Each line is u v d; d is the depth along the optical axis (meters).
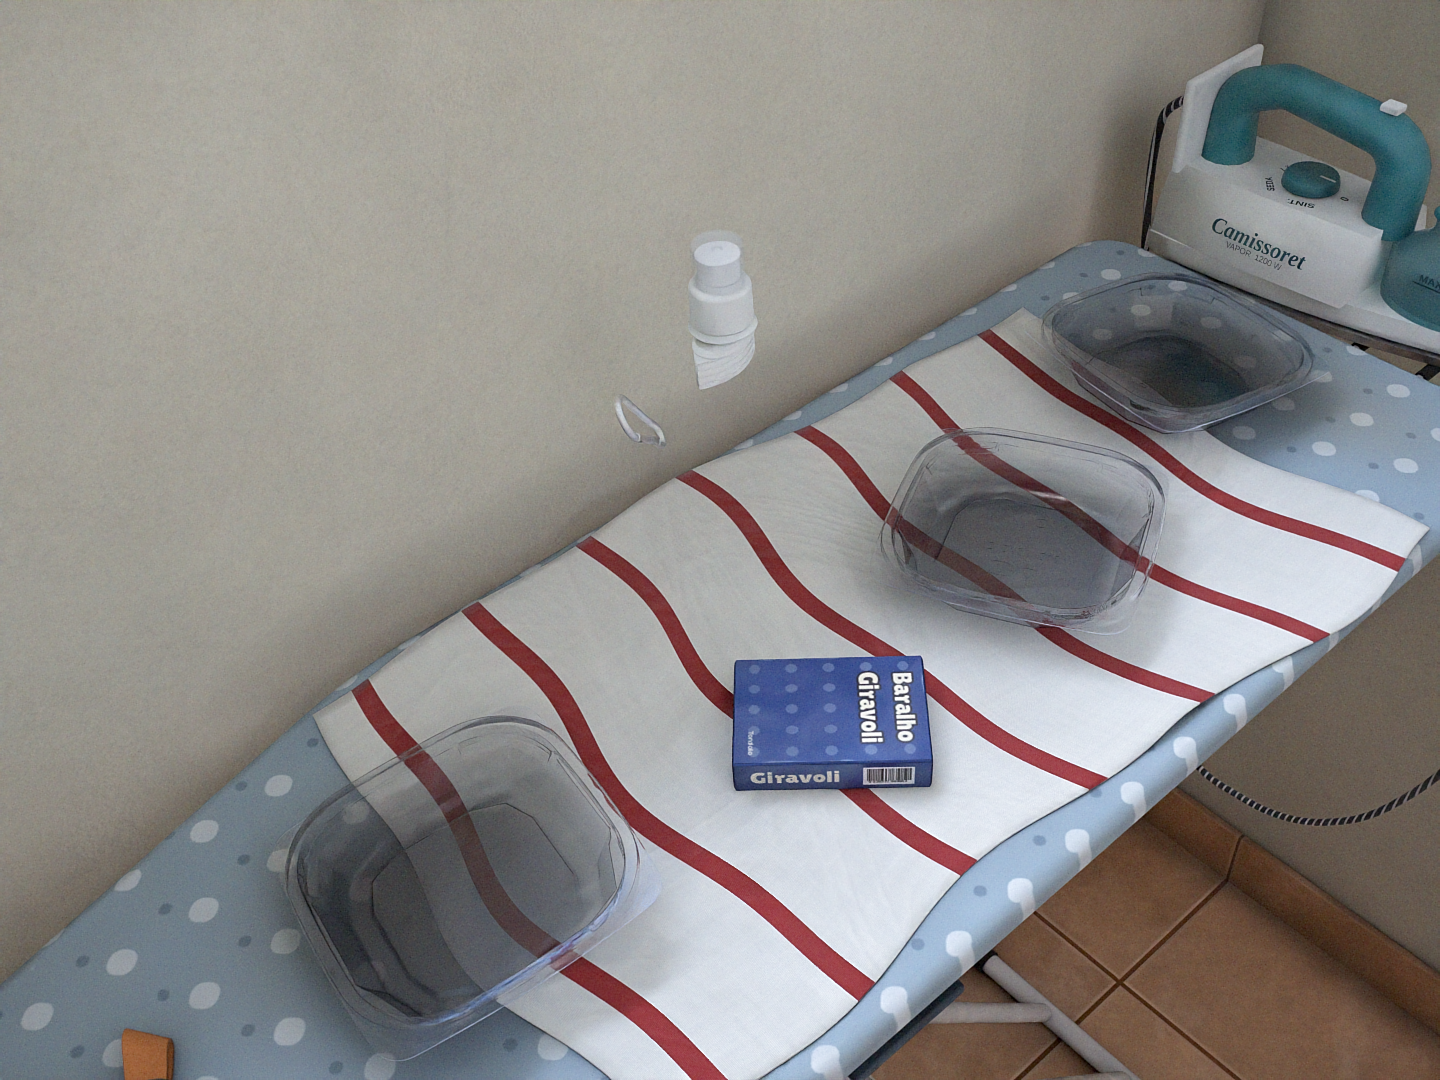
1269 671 0.734
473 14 0.662
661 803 0.693
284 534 0.740
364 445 0.745
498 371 0.780
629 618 0.781
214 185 0.621
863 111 0.866
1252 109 0.967
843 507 0.837
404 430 0.757
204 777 0.786
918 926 0.638
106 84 0.571
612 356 0.831
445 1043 0.611
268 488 0.719
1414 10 1.016
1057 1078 1.302
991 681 0.737
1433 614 1.254
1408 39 1.030
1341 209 0.950
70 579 0.671
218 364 0.666
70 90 0.563
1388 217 0.924
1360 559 0.783
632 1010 0.615
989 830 0.671
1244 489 0.829
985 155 0.966
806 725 0.696
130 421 0.651
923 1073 1.496
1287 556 0.789
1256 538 0.801
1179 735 0.707
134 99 0.581
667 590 0.796
